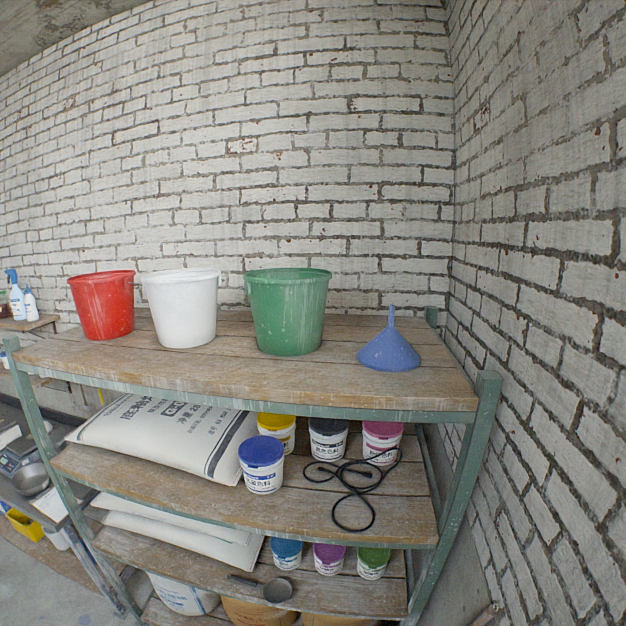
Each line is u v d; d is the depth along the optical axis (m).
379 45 0.876
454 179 0.972
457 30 0.736
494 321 0.677
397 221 1.032
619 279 0.284
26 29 0.824
